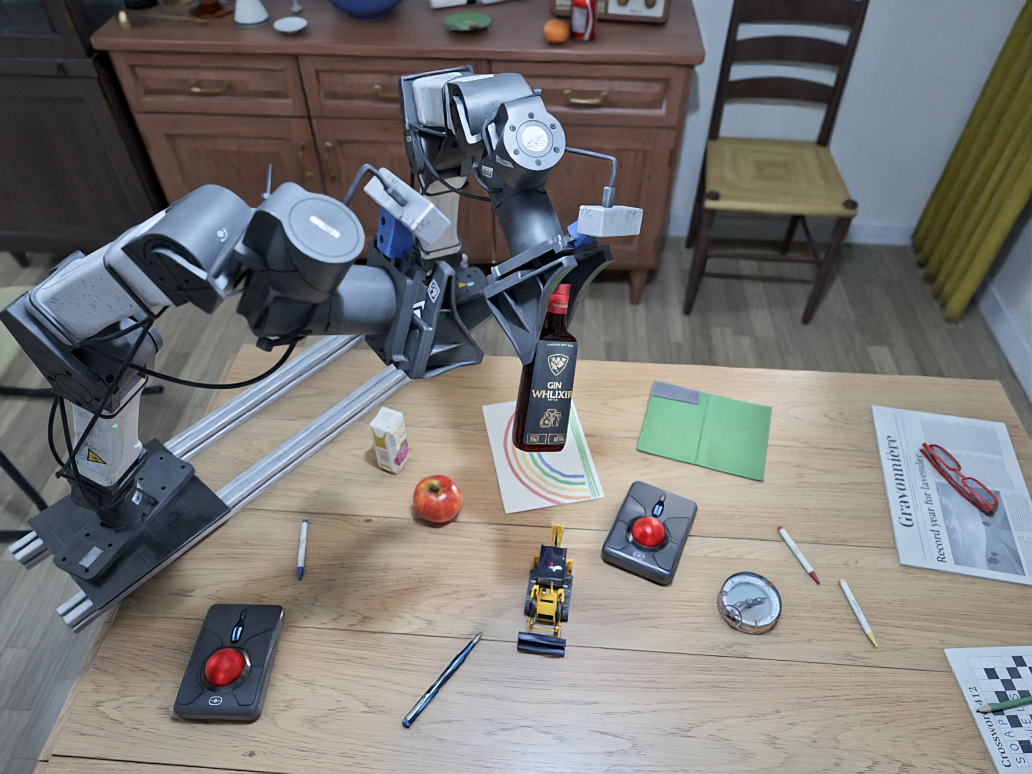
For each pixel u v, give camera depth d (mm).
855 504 1055
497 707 864
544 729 847
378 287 581
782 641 916
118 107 2161
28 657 1672
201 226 521
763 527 1029
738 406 1181
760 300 2509
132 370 716
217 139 2096
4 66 2046
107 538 970
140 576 943
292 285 506
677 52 1808
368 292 575
